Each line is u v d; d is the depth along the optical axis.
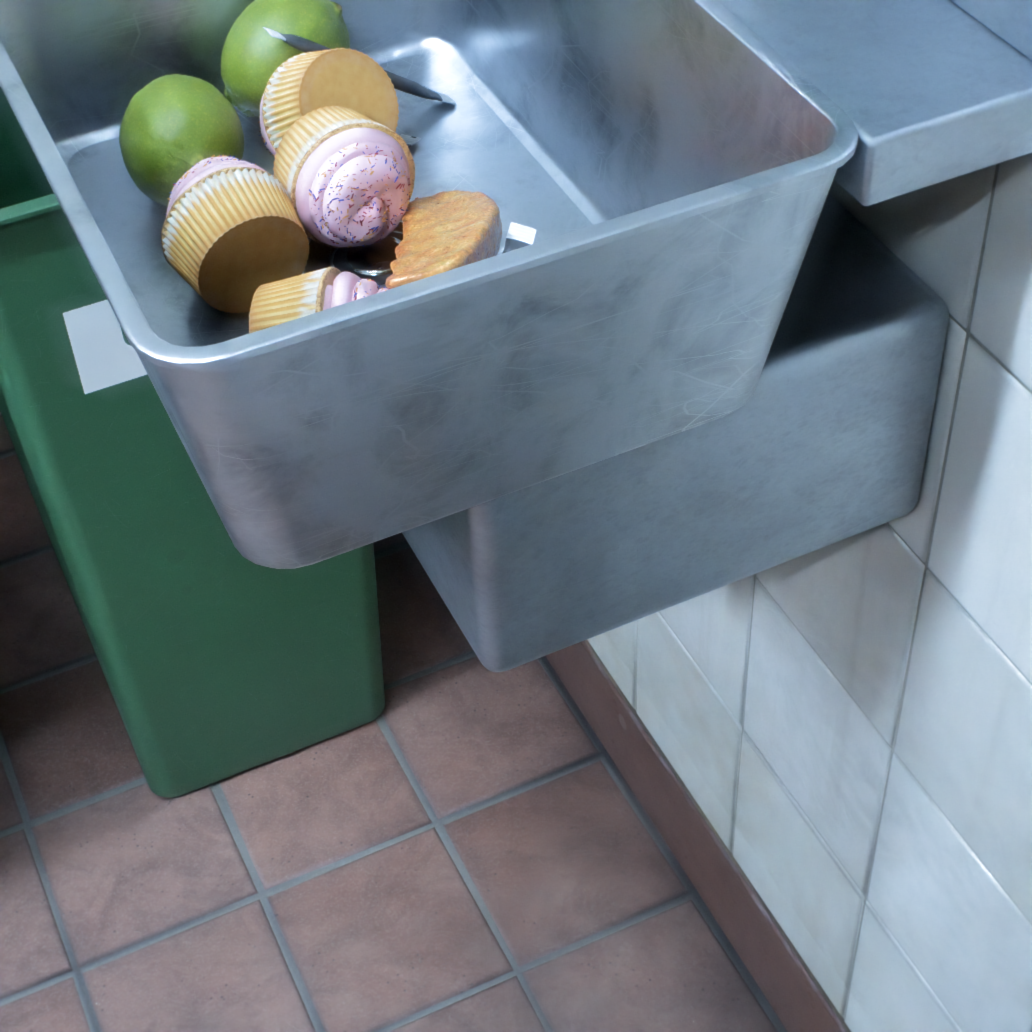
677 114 0.754
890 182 0.660
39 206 1.053
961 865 0.974
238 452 0.617
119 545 1.275
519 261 0.600
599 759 1.516
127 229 0.846
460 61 0.940
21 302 1.099
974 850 0.954
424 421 0.647
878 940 1.118
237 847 1.469
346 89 0.833
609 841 1.458
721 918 1.381
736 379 0.718
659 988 1.359
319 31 0.870
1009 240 0.739
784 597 1.075
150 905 1.430
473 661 1.601
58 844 1.476
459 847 1.459
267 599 1.383
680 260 0.643
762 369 0.734
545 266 0.612
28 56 0.869
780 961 1.288
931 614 0.910
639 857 1.445
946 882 0.999
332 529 0.672
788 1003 1.303
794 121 0.676
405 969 1.379
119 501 1.246
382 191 0.789
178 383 0.587
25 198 1.578
